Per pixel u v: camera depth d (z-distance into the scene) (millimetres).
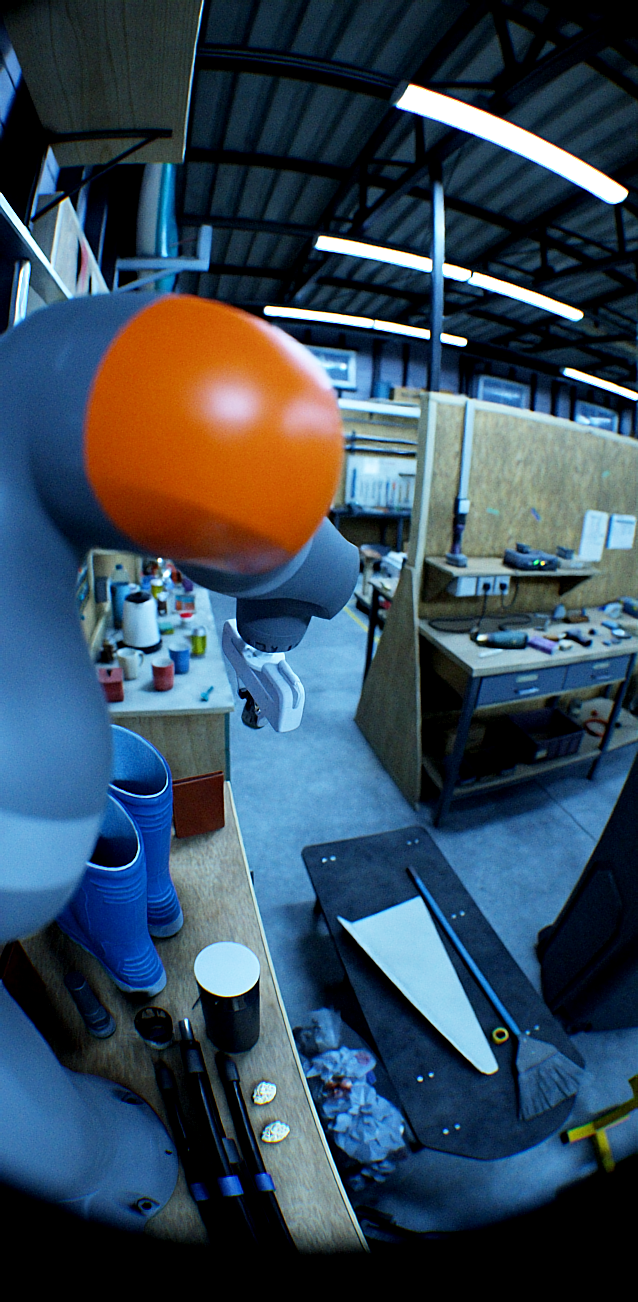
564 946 1194
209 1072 397
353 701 3374
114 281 2009
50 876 160
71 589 237
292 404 183
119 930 440
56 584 219
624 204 2368
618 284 3833
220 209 3431
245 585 380
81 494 185
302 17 1275
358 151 2590
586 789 2351
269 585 416
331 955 1465
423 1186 561
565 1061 715
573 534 2532
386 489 6895
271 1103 360
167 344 166
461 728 1980
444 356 6793
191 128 2280
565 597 2651
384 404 6713
